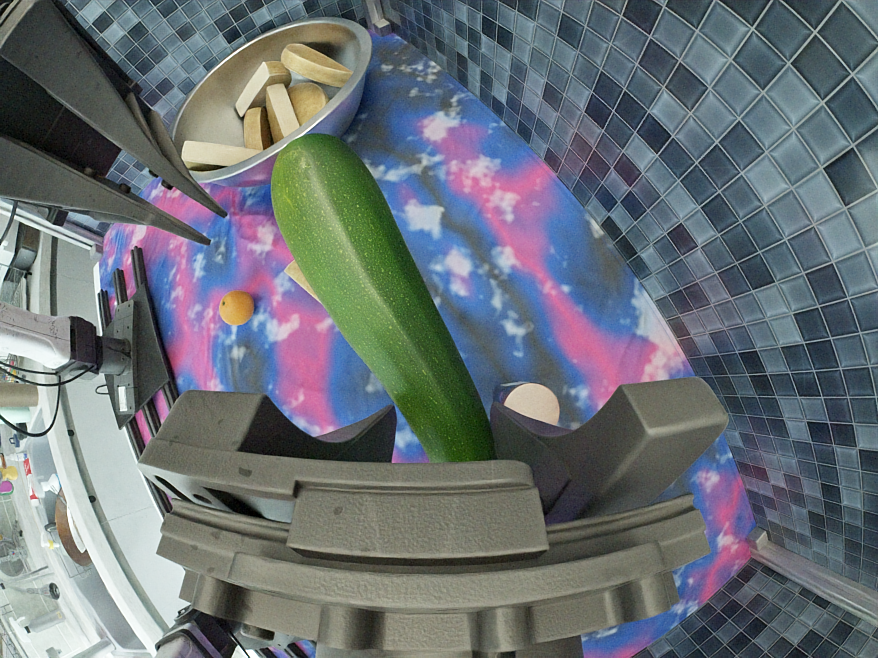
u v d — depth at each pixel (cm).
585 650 30.2
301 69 34.3
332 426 38.2
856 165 6.7
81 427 58.1
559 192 40.6
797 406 19.2
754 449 27.8
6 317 14.5
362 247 12.0
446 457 13.4
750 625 18.8
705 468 33.3
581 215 39.8
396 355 12.8
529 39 25.9
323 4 39.2
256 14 33.9
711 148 17.5
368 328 12.6
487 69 36.3
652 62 16.8
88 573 49.3
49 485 49.2
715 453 33.4
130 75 27.5
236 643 24.6
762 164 13.9
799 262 14.7
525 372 37.5
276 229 43.0
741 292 22.3
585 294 38.3
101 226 45.9
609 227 37.4
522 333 38.2
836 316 12.6
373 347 12.8
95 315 82.0
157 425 39.3
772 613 17.4
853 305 10.7
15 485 40.9
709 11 9.4
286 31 34.7
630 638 29.7
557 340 37.7
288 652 31.4
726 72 11.9
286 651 31.3
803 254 14.0
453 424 13.2
